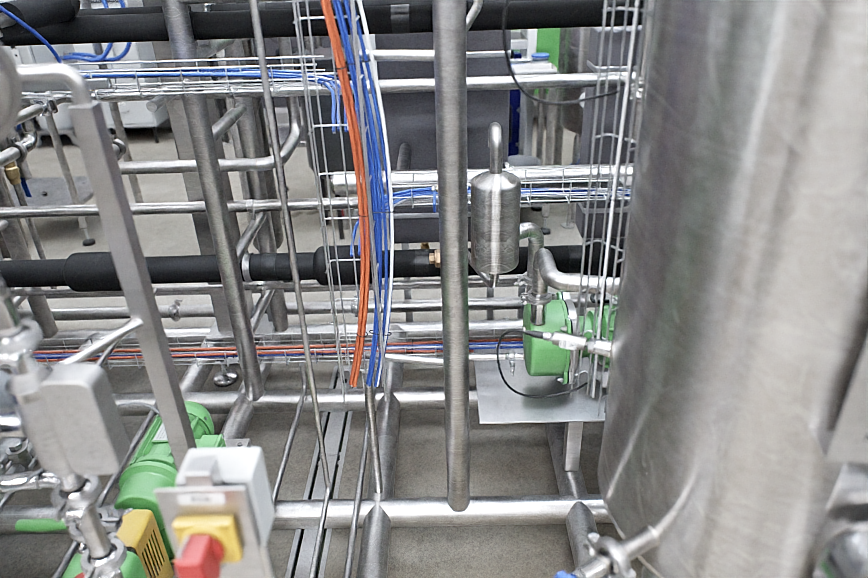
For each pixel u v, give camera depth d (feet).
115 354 7.119
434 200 4.899
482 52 6.955
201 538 2.316
